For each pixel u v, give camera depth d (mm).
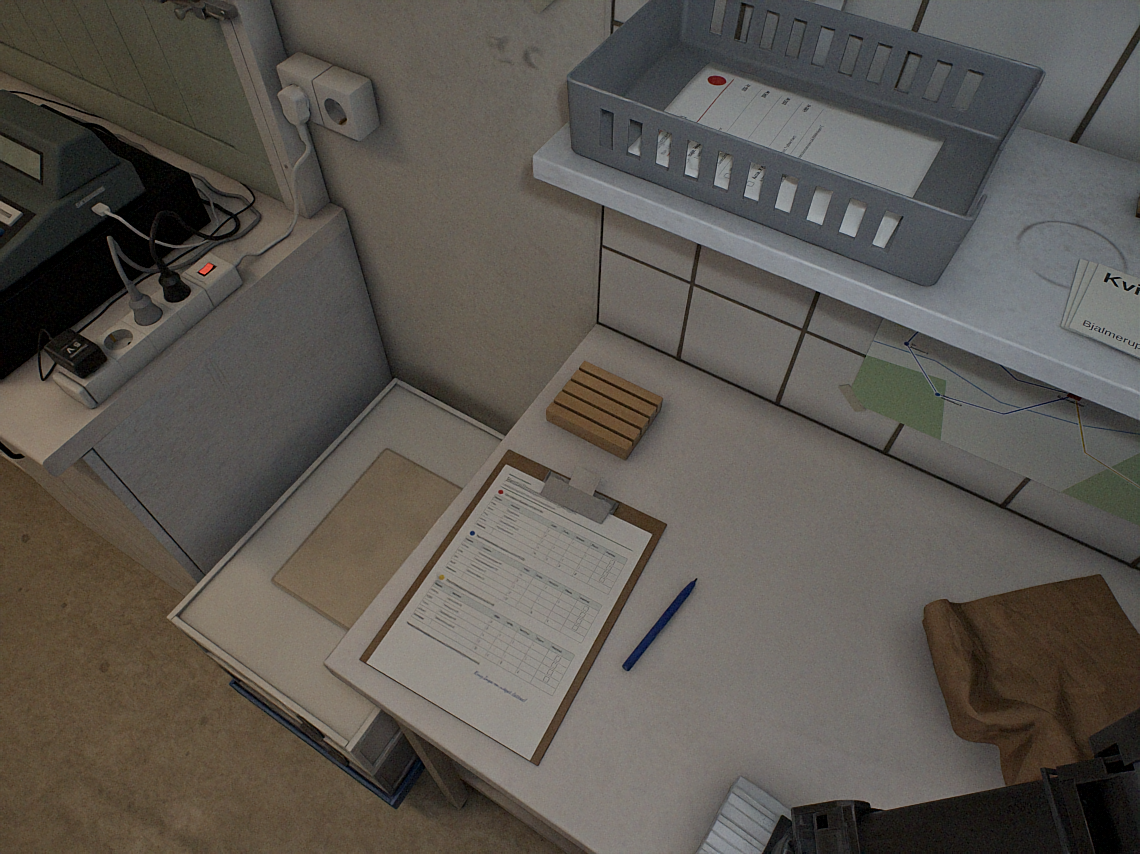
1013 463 927
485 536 962
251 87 1128
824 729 834
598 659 878
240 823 1593
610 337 1154
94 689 1748
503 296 1258
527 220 1095
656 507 989
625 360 1128
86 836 1579
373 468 1479
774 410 1077
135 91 1334
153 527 1264
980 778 806
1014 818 498
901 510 987
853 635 893
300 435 1495
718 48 706
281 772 1648
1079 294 536
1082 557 949
